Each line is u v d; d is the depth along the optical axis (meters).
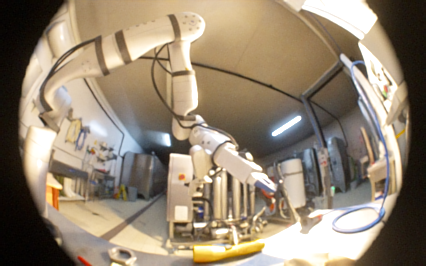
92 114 2.059
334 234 0.090
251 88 2.502
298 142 5.760
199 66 1.896
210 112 3.376
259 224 1.292
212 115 3.515
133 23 1.055
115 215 1.406
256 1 0.898
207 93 2.681
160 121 3.815
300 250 0.105
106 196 2.431
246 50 1.682
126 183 3.776
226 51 1.726
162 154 8.088
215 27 1.338
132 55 0.188
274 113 3.359
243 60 1.872
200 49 1.690
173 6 0.973
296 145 5.871
